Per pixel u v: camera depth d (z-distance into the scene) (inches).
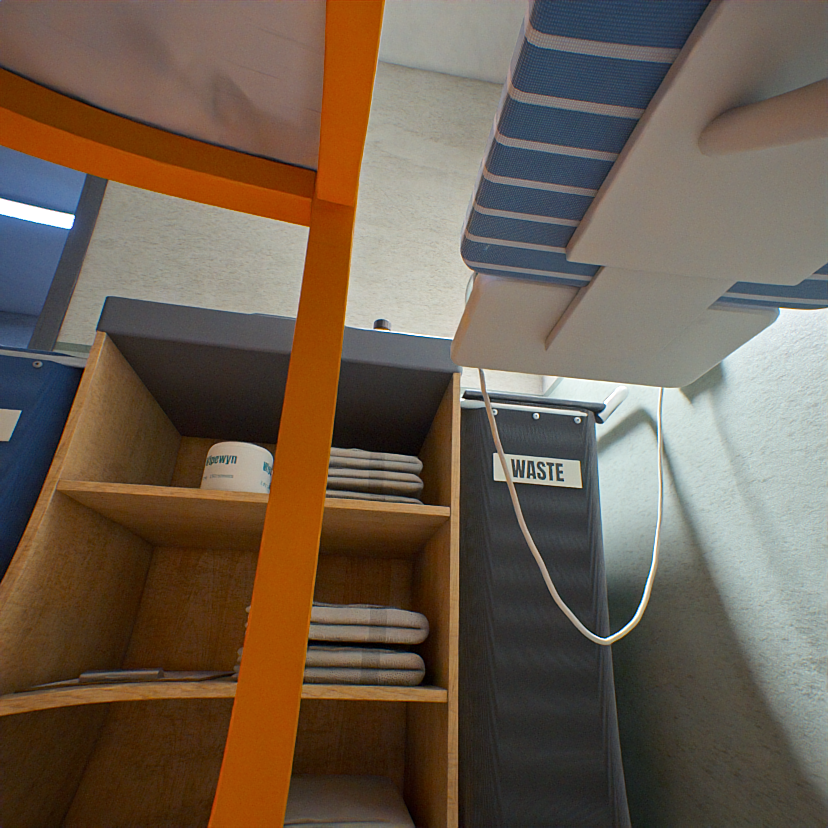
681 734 34.81
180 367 40.11
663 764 36.51
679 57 12.42
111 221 64.33
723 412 33.02
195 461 52.31
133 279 61.90
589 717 32.41
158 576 47.99
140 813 42.26
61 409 34.71
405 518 36.15
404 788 44.23
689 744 34.12
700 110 13.02
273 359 38.39
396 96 79.85
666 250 17.05
